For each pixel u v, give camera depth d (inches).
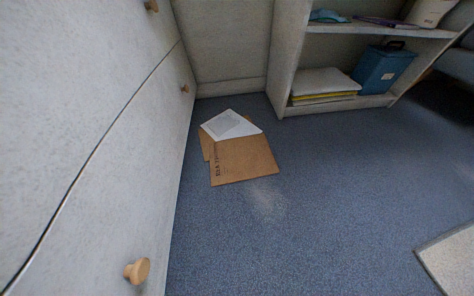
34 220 3.46
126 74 8.58
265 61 27.59
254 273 12.09
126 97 8.44
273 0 19.48
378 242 12.69
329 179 17.67
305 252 12.87
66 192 4.54
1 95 3.09
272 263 12.50
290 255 12.81
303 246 13.21
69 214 4.49
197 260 12.94
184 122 18.90
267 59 27.29
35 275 3.24
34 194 3.57
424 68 19.32
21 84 3.49
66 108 4.85
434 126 22.87
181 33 21.54
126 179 7.69
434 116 24.77
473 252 10.82
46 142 4.08
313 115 26.28
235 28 22.13
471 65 18.23
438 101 28.32
